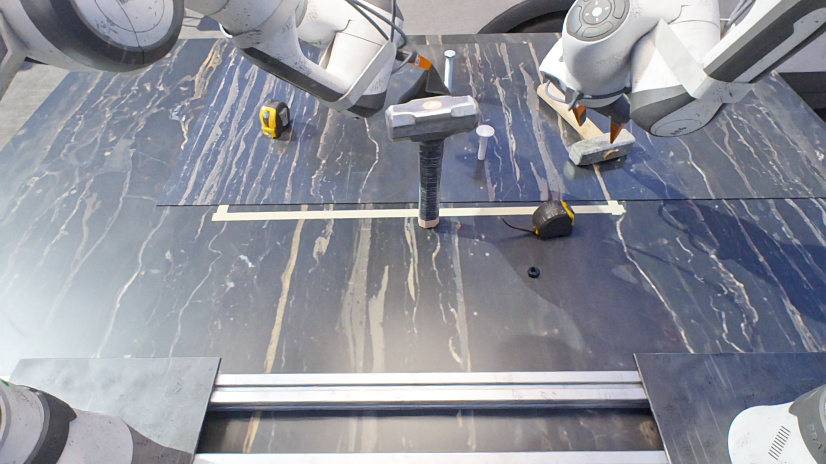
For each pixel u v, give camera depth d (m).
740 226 0.818
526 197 0.868
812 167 0.909
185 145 0.983
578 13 0.522
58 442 0.445
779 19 0.375
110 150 0.980
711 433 0.551
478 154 0.933
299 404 0.598
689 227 0.818
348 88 0.634
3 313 0.726
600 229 0.818
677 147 0.954
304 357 0.670
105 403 0.586
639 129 0.994
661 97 0.500
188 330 0.702
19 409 0.411
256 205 0.869
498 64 1.172
